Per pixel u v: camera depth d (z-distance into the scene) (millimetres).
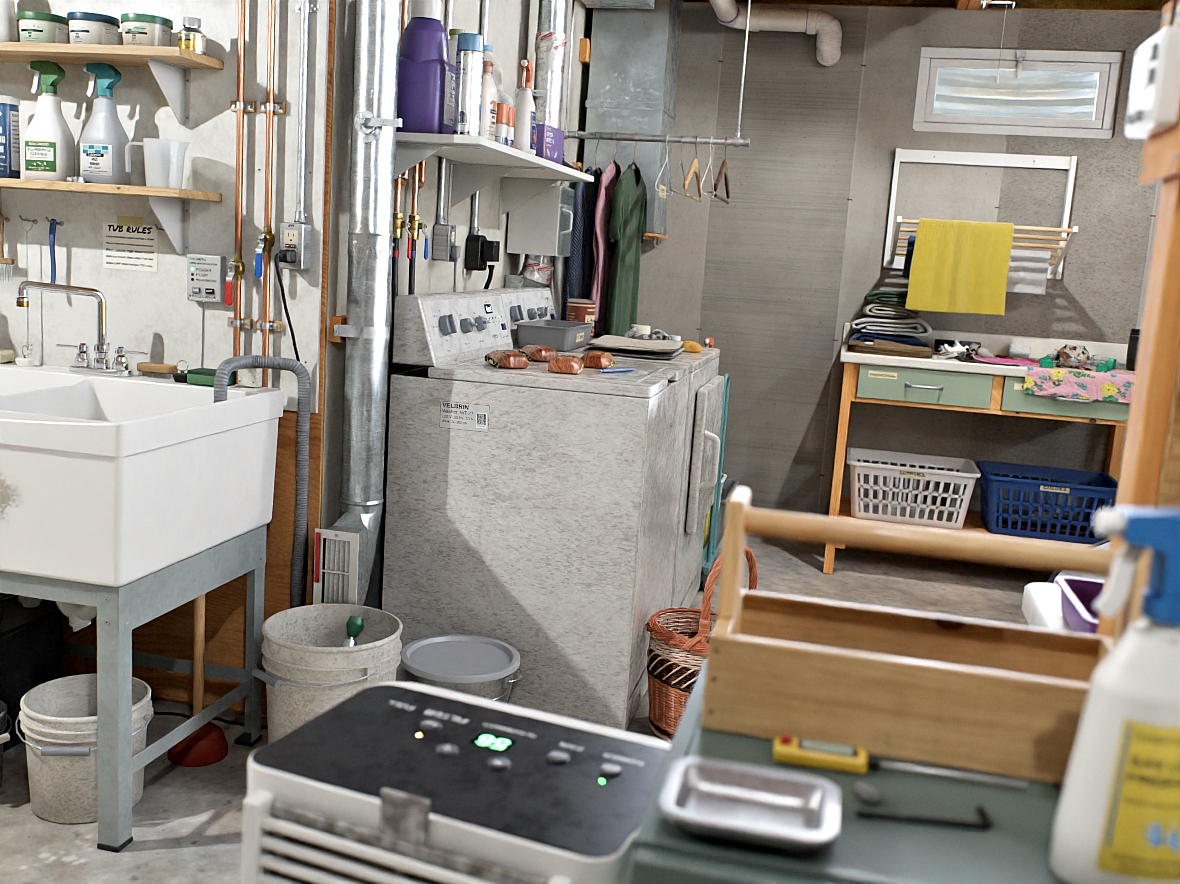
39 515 2142
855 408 5060
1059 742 919
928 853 801
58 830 2300
